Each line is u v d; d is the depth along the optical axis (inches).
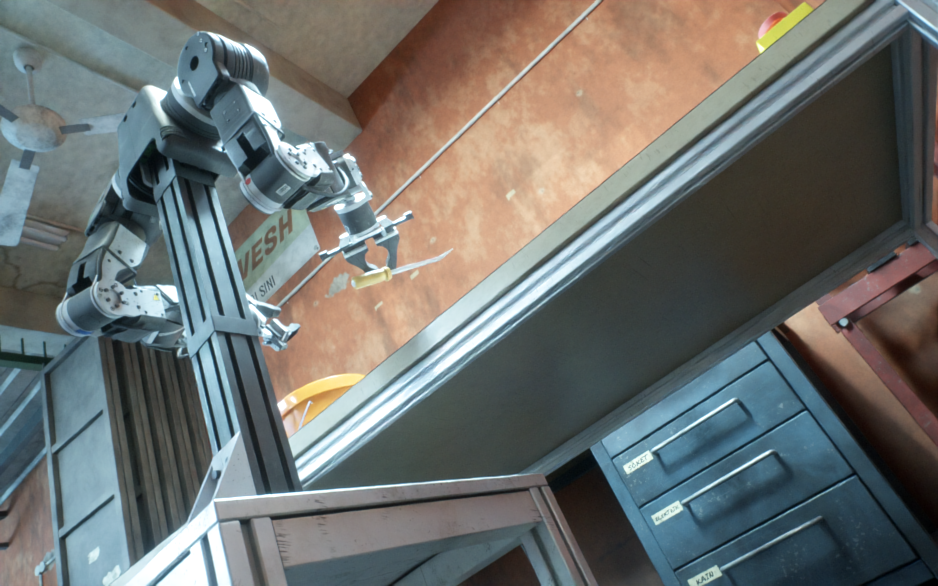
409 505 22.13
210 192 38.01
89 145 133.88
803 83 28.15
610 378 52.66
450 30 136.20
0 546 194.28
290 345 143.19
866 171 40.90
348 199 41.76
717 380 65.75
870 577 55.19
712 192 34.82
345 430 38.47
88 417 135.01
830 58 27.78
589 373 49.64
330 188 37.90
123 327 37.83
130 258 39.23
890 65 31.97
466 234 121.75
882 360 70.01
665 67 105.73
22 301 154.42
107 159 138.10
